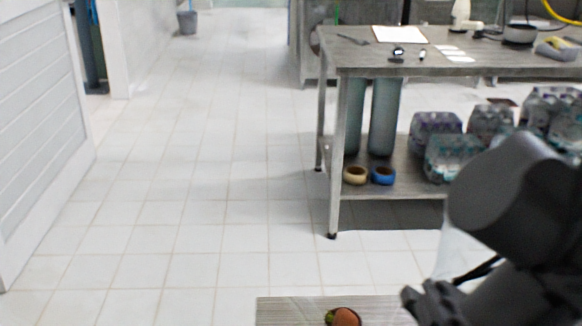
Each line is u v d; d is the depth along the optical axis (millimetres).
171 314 1723
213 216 2272
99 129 3145
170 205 2352
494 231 271
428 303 342
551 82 4094
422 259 2007
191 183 2541
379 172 2187
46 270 1925
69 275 1900
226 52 4844
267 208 2338
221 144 2963
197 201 2386
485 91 3875
